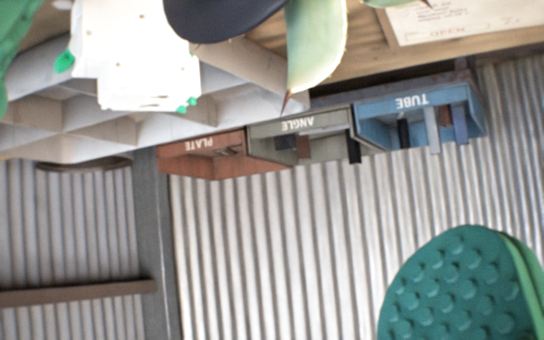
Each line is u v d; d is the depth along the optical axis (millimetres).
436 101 1951
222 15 172
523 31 523
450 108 2022
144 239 2998
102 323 2689
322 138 2578
